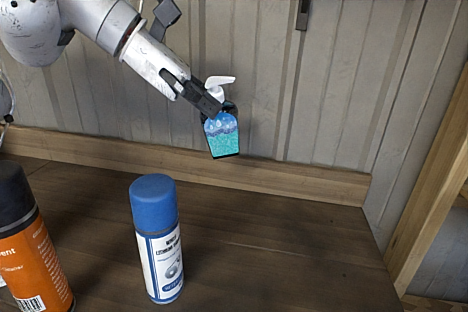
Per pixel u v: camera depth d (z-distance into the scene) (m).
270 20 0.530
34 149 0.754
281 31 0.536
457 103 0.497
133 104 0.672
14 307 0.380
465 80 0.480
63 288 0.360
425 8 0.474
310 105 0.594
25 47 0.290
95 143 0.704
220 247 0.512
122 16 0.342
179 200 0.634
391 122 0.579
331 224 0.589
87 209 0.585
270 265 0.481
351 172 0.619
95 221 0.553
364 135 0.603
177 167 0.692
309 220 0.597
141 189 0.327
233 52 0.571
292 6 0.506
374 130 0.582
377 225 0.706
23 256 0.295
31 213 0.295
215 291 0.429
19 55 0.311
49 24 0.275
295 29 0.514
